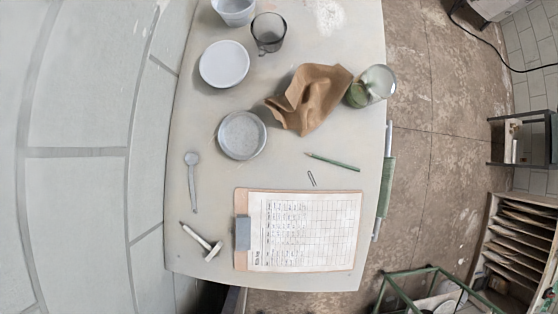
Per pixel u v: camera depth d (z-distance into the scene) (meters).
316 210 0.442
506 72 1.361
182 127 0.460
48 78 0.145
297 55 0.471
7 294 0.068
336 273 0.435
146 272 0.356
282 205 0.443
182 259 0.438
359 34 0.476
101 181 0.249
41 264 0.123
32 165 0.132
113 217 0.273
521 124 1.106
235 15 0.408
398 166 1.304
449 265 1.239
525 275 0.690
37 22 0.113
